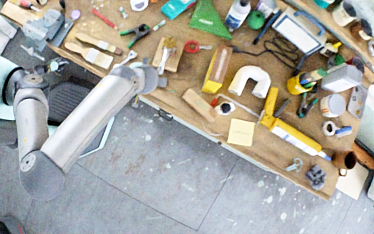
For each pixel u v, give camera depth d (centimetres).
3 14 92.7
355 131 102.2
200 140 185.9
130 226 175.6
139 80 59.6
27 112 53.5
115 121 181.9
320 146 94.4
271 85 100.1
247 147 96.9
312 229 187.0
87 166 177.0
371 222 193.1
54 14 88.0
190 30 99.3
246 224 183.0
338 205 191.0
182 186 181.7
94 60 93.4
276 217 185.4
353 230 190.4
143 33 95.7
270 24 97.5
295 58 102.4
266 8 93.9
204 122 96.4
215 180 184.2
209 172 184.4
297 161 98.2
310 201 189.0
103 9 97.2
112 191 177.0
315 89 97.6
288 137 93.9
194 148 185.0
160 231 177.2
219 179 184.5
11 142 82.3
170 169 182.2
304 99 99.0
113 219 174.9
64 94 155.1
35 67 127.1
